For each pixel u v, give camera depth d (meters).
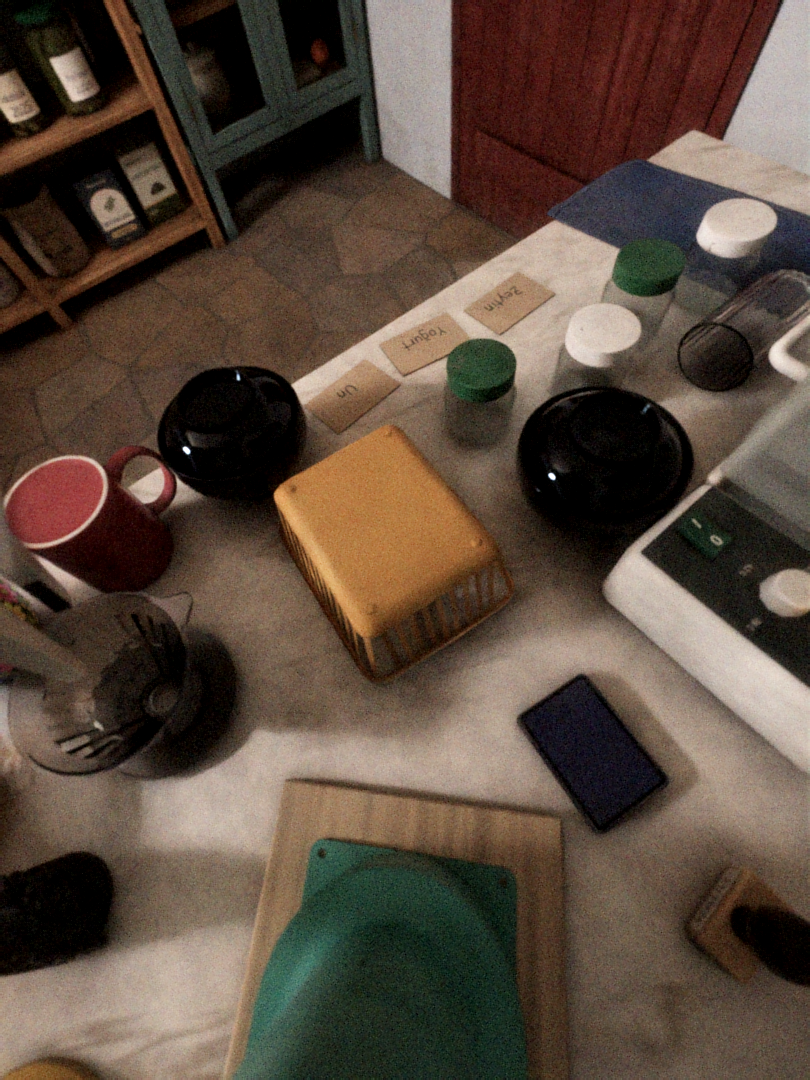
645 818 0.327
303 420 0.420
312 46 2.015
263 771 0.364
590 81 1.392
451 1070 0.147
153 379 1.815
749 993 0.287
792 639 0.291
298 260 2.028
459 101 1.776
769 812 0.322
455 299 0.559
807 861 0.310
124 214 1.910
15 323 1.865
